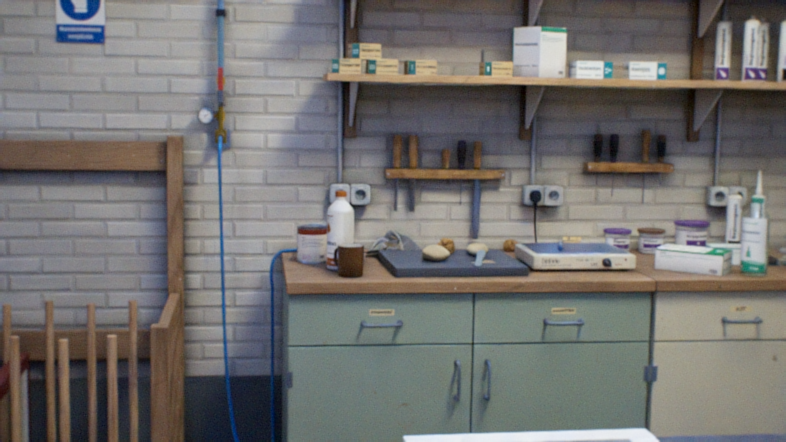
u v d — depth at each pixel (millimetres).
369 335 3249
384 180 3848
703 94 3864
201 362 3844
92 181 3718
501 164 3897
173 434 3779
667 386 3393
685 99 3956
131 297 3783
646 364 3375
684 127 3971
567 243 3682
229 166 3775
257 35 3731
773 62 3986
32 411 3786
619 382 3371
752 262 3416
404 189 3863
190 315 3818
